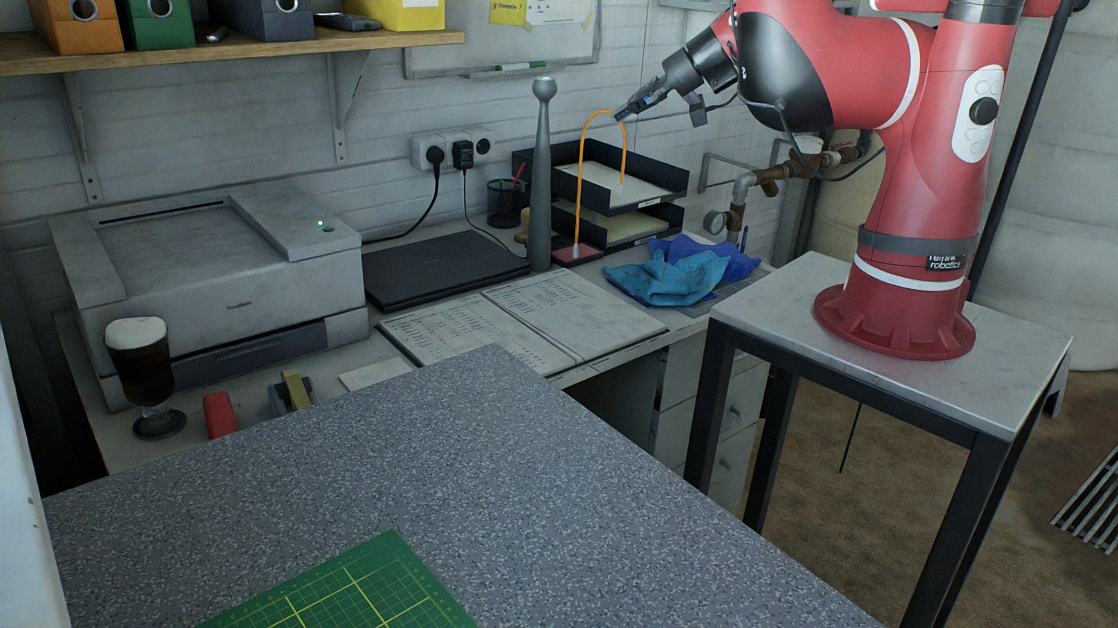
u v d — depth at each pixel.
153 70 1.226
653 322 1.297
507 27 1.618
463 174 1.627
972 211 0.865
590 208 1.579
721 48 1.222
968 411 0.806
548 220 1.454
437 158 1.571
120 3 0.962
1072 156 2.380
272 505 0.664
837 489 2.056
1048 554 1.857
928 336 0.922
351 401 0.814
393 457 0.731
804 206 2.717
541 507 0.677
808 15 0.811
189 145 1.310
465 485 0.699
